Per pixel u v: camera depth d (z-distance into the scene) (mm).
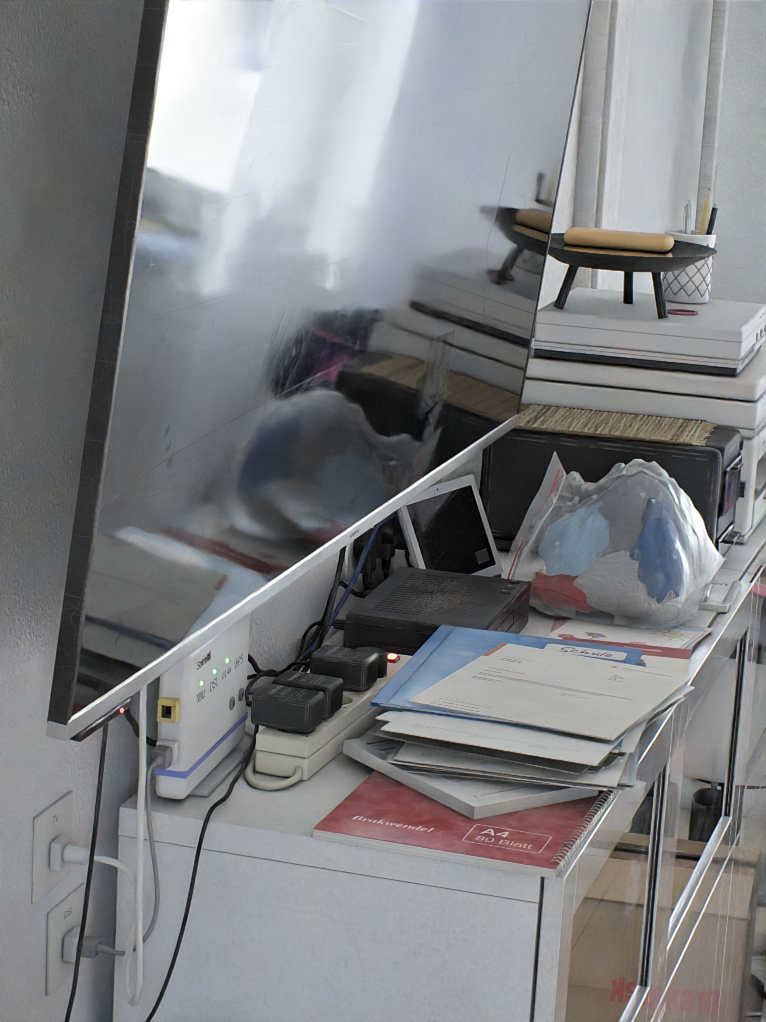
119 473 1822
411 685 2432
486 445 3036
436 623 2693
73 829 2196
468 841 2165
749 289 5216
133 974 2259
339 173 2187
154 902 2238
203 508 2030
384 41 2230
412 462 2694
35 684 2076
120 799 2302
